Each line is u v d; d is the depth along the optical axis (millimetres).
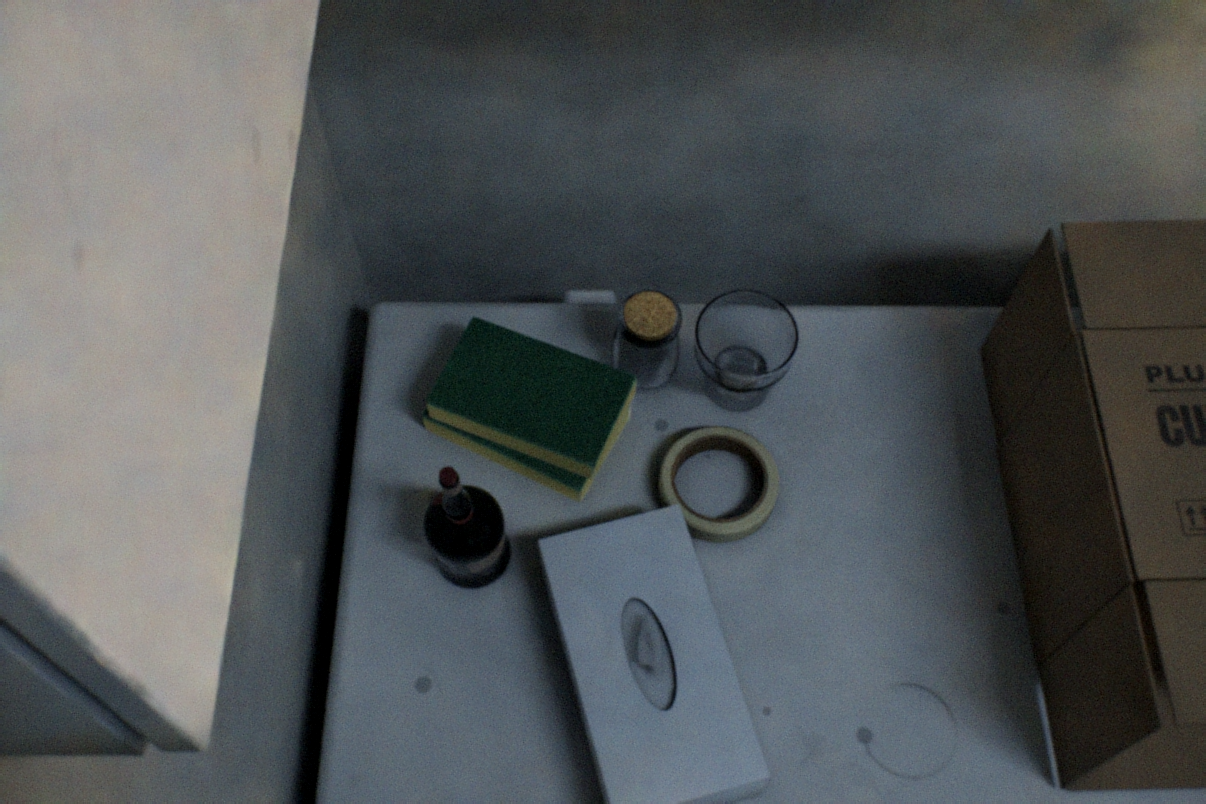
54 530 301
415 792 1020
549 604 1091
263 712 971
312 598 1130
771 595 1094
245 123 455
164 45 372
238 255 448
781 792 1019
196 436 404
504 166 1196
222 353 431
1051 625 1027
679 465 1142
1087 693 960
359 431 1171
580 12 1027
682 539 1053
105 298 330
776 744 1036
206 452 415
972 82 1091
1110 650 921
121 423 342
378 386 1188
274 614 1001
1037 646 1056
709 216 1259
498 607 1090
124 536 345
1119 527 908
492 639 1077
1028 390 1074
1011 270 1332
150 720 385
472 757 1033
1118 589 907
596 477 1145
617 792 960
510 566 1107
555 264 1334
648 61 1074
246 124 457
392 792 1021
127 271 345
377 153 1182
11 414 279
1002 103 1113
